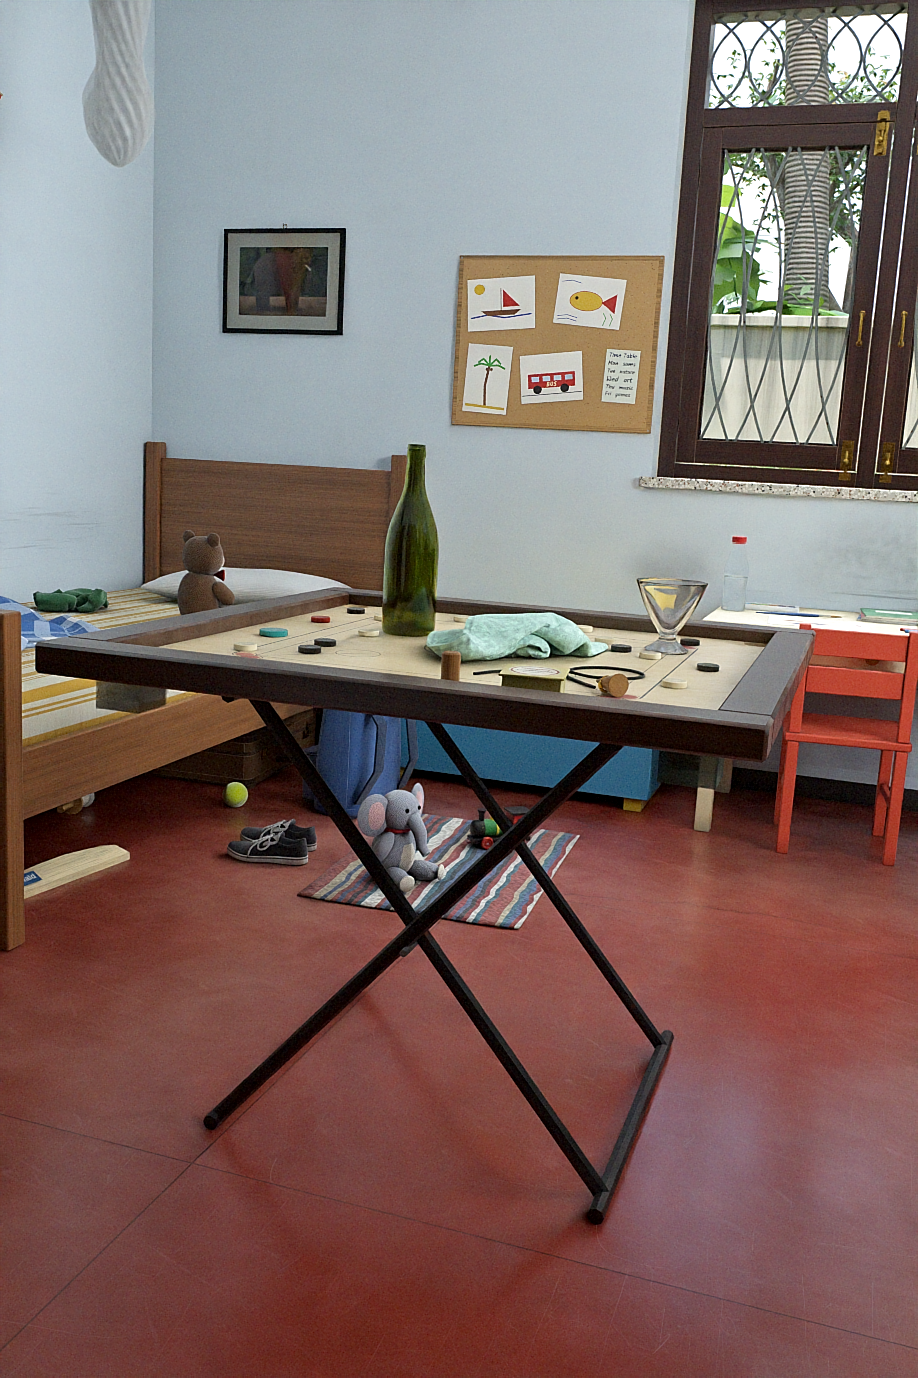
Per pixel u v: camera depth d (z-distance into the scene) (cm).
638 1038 205.3
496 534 385.1
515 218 368.0
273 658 159.1
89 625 292.8
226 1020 203.6
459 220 373.4
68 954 226.3
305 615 202.8
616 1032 207.0
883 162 342.6
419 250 378.8
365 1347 130.7
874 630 311.3
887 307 348.0
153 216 405.6
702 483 359.7
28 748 228.2
